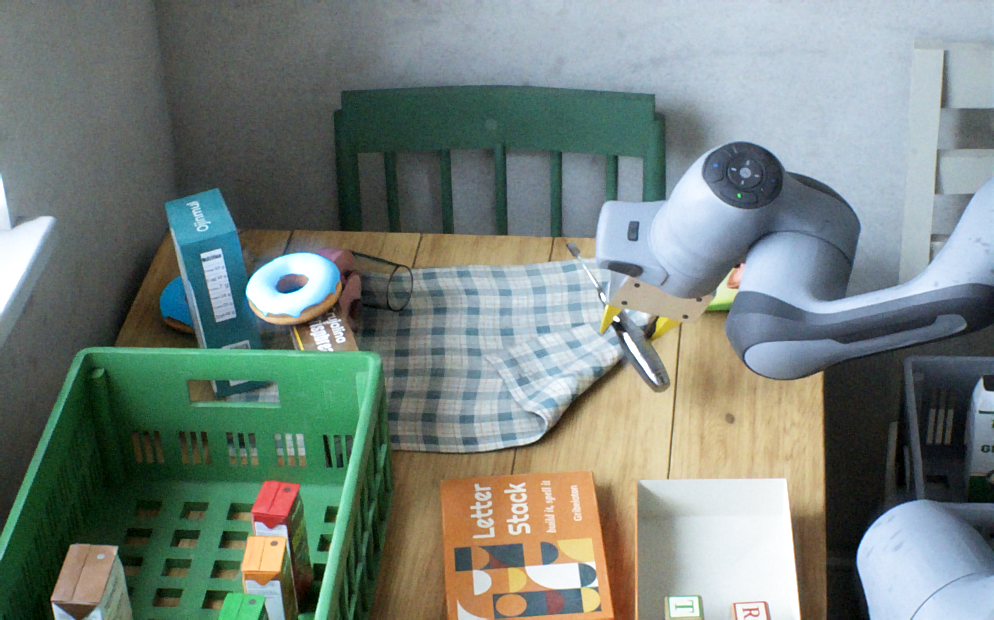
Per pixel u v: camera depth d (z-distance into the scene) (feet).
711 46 7.968
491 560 6.273
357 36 8.122
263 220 8.667
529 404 6.986
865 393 8.812
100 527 6.528
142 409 6.543
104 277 7.633
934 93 7.694
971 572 5.247
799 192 6.011
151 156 8.187
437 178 8.452
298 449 6.880
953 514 5.499
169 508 6.596
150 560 6.387
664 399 7.038
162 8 8.147
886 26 7.828
